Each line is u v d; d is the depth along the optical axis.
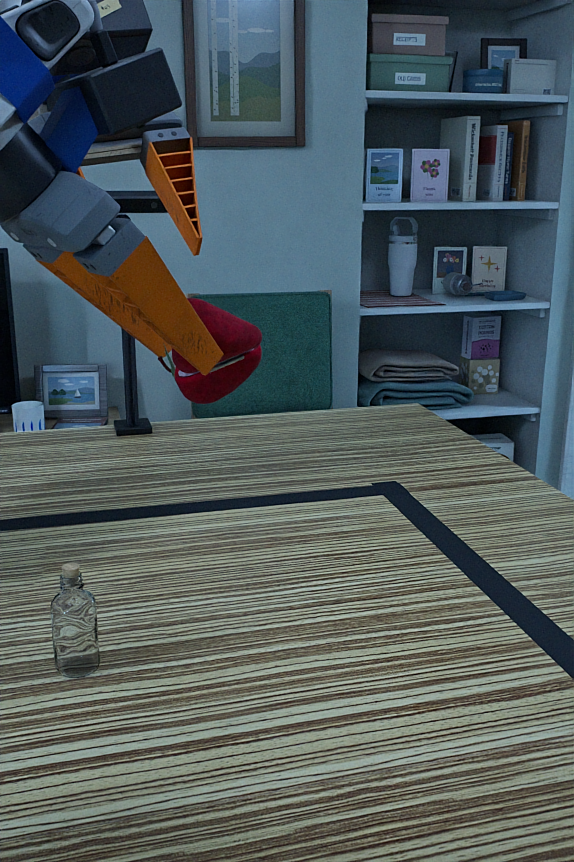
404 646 0.823
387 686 0.759
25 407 2.290
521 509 1.152
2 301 2.224
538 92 2.747
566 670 0.783
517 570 0.978
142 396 2.619
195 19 2.354
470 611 0.888
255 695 0.746
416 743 0.684
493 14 2.960
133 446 1.408
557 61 2.732
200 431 1.488
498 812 0.611
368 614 0.882
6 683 0.762
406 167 3.036
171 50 2.367
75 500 1.180
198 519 1.118
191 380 0.554
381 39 2.598
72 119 0.471
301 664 0.793
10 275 2.429
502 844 0.582
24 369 2.510
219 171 2.489
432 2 2.827
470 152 2.761
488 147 2.844
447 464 1.326
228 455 1.365
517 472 1.292
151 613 0.883
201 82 2.403
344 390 2.776
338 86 2.505
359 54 2.494
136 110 0.468
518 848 0.578
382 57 2.602
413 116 2.991
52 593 0.923
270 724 0.707
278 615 0.879
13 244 2.408
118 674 0.776
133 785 0.637
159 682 0.764
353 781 0.642
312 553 1.020
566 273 2.854
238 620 0.869
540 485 1.239
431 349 3.255
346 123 2.540
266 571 0.975
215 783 0.639
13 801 0.620
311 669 0.785
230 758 0.666
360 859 0.569
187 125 2.412
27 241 0.504
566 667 0.788
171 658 0.802
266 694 0.748
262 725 0.706
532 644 0.826
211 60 2.393
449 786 0.636
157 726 0.704
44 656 0.804
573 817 0.606
